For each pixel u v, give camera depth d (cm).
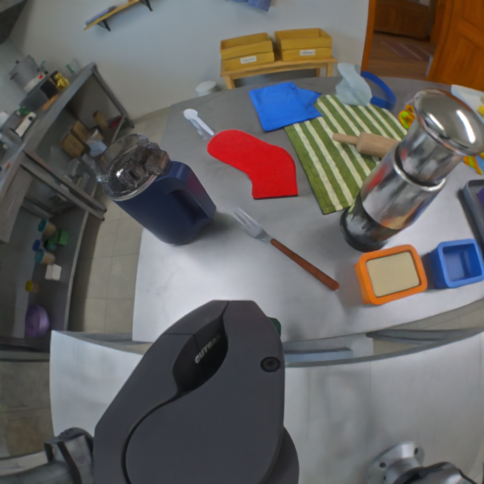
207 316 11.4
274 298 29.4
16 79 90.8
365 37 125.0
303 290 29.0
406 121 36.7
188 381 8.8
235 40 136.1
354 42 132.8
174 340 9.2
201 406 5.8
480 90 88.1
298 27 127.4
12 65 90.0
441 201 28.8
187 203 29.9
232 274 32.1
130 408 5.6
